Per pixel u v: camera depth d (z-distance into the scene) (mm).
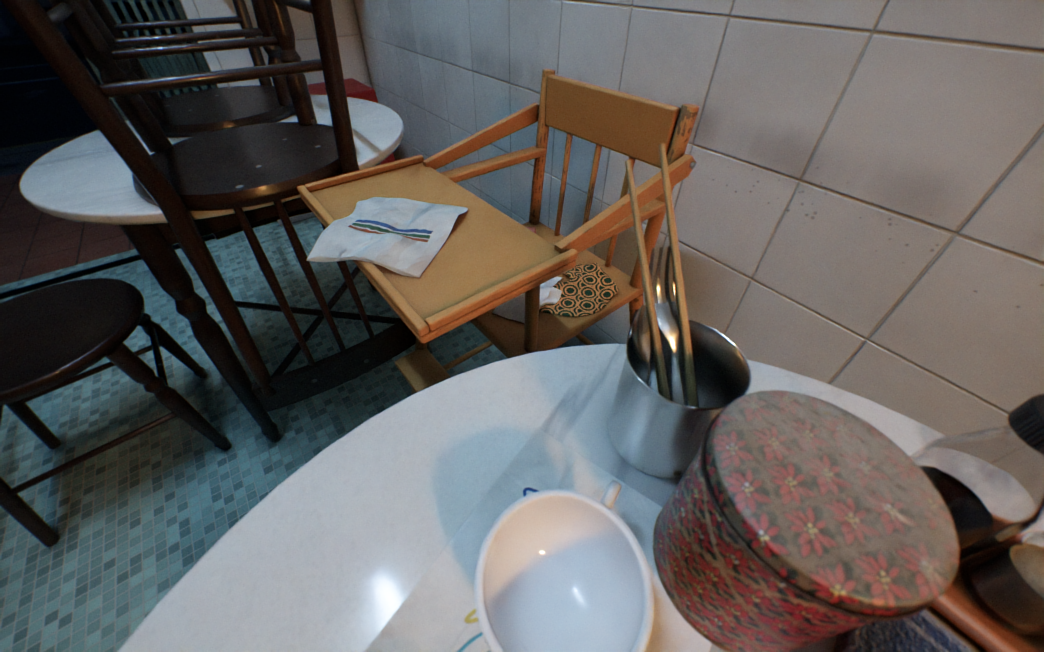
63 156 818
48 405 1225
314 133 849
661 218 694
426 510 296
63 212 643
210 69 1577
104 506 1001
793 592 167
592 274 805
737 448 194
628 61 787
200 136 833
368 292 1656
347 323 1515
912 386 617
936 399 598
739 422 205
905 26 473
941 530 167
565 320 718
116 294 946
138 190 657
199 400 1246
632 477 316
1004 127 444
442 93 1429
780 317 745
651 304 303
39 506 999
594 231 548
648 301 303
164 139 761
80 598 856
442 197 646
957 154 481
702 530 205
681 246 861
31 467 1075
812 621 175
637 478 316
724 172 721
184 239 634
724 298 826
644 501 302
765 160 658
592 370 398
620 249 1015
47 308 909
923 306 567
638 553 221
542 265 484
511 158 816
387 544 278
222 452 1116
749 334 812
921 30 465
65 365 776
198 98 1062
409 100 1675
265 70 575
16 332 851
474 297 437
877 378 653
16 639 801
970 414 572
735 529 178
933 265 540
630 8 740
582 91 715
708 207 774
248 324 1506
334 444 335
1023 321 492
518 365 402
